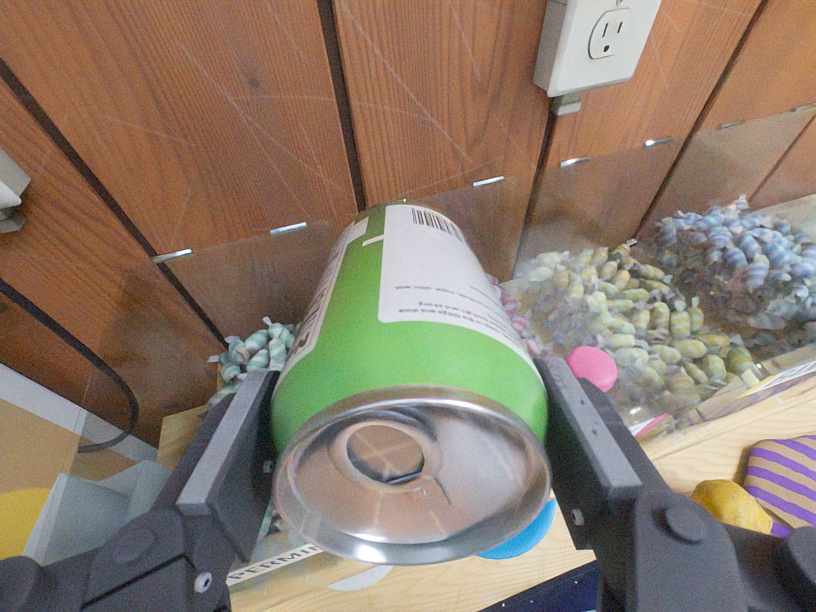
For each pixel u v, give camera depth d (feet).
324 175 1.056
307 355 0.227
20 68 0.710
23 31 0.676
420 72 0.930
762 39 1.161
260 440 0.261
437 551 0.279
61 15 0.675
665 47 1.082
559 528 1.282
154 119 0.835
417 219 0.401
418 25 0.854
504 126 1.113
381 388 0.195
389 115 0.985
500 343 0.227
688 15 1.031
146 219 0.996
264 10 0.754
